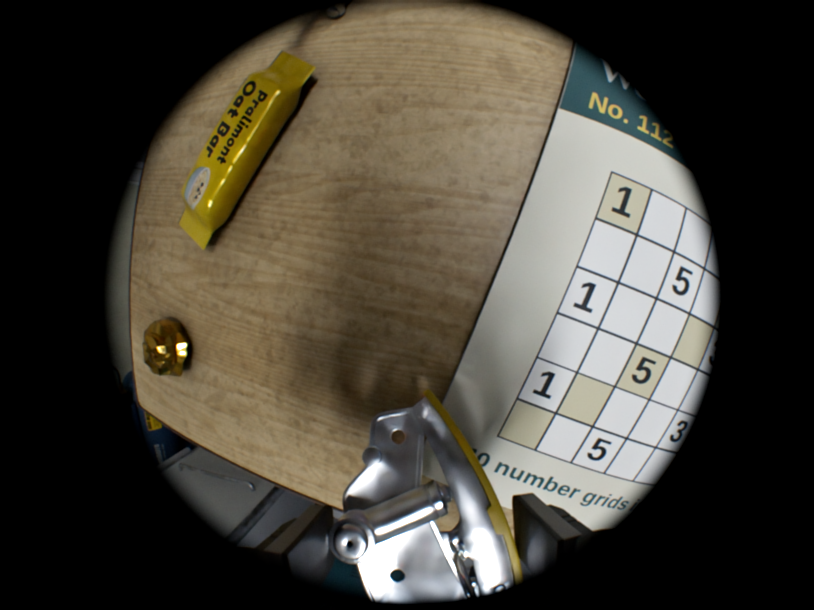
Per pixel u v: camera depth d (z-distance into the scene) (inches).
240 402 6.71
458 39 4.70
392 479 3.62
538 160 4.72
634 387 4.61
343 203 5.54
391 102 5.12
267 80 4.79
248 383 6.57
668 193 4.12
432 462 5.58
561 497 5.10
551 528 2.27
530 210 4.67
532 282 4.80
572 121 4.34
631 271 4.43
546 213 4.62
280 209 5.85
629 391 4.63
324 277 5.81
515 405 5.10
